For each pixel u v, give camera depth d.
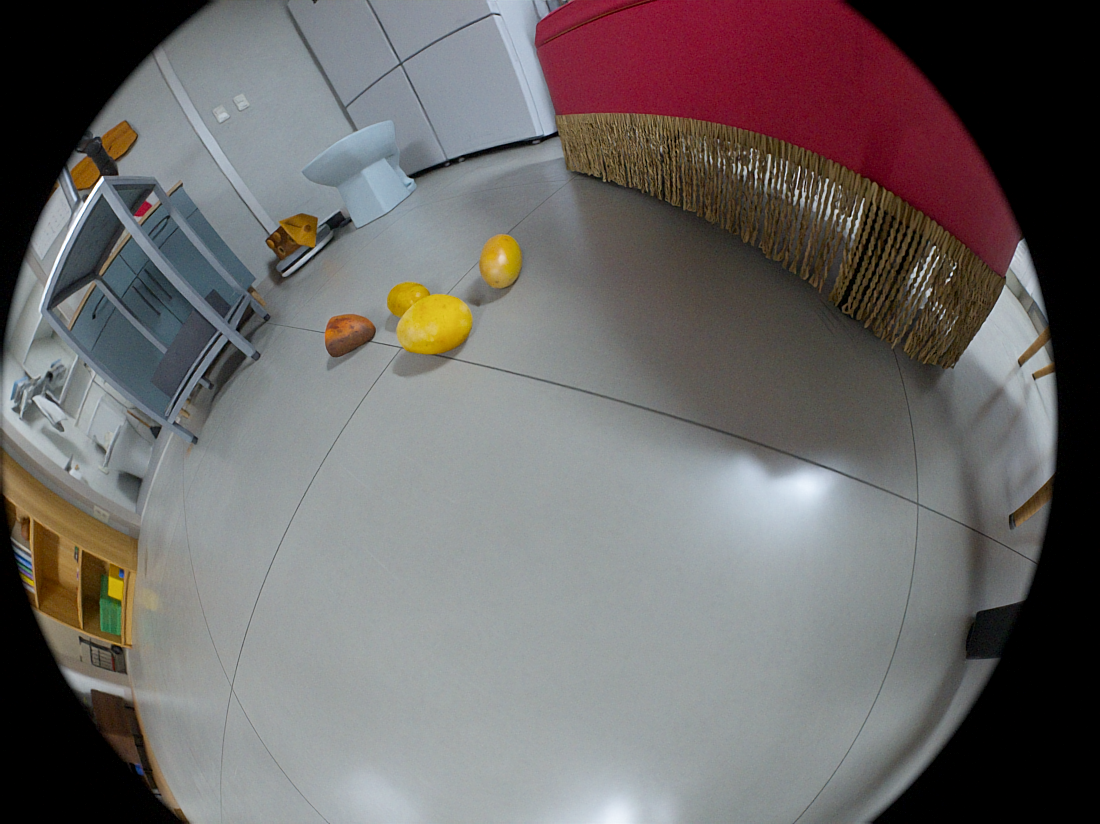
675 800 0.067
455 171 1.080
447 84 0.773
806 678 0.088
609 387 0.246
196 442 0.552
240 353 0.751
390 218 0.864
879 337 0.175
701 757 0.085
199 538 0.332
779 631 0.116
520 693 0.146
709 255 0.302
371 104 0.906
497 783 0.104
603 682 0.138
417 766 0.117
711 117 0.183
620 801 0.079
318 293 0.660
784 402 0.191
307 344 0.494
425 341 0.286
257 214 0.917
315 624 0.202
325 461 0.303
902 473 0.116
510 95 0.790
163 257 0.259
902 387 0.143
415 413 0.295
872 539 0.112
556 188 0.546
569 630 0.163
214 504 0.359
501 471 0.235
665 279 0.297
